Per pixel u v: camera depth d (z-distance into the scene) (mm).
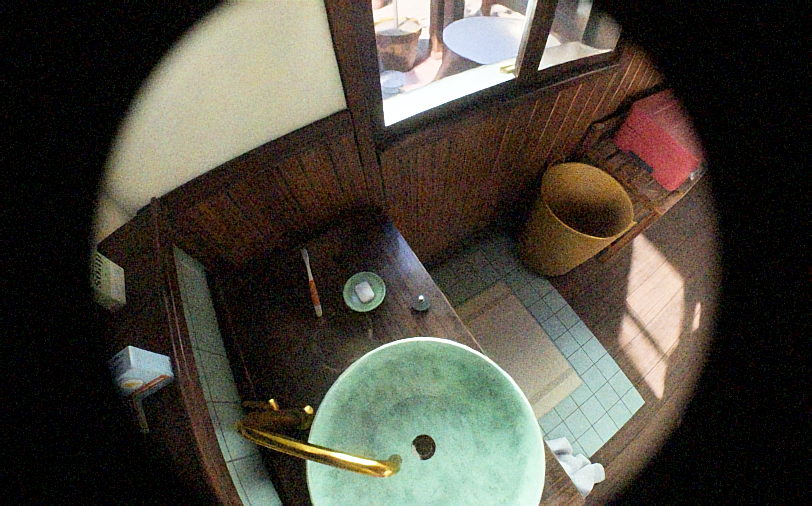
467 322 1353
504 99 736
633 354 1249
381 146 663
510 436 468
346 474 460
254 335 626
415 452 498
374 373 520
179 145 411
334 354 603
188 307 491
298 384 576
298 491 442
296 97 463
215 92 383
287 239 731
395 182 785
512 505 399
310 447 298
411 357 528
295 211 670
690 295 1362
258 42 362
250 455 427
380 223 754
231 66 368
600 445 1079
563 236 1104
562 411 1157
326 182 651
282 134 504
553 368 1238
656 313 1332
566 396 1179
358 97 517
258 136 481
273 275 695
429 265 1426
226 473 210
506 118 817
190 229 540
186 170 450
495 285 1434
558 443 1058
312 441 419
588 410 1150
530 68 710
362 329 626
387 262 700
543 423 1141
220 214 557
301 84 449
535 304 1387
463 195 1057
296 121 499
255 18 333
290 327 633
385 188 783
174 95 350
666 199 1058
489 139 859
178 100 359
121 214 409
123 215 414
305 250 719
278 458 454
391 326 626
